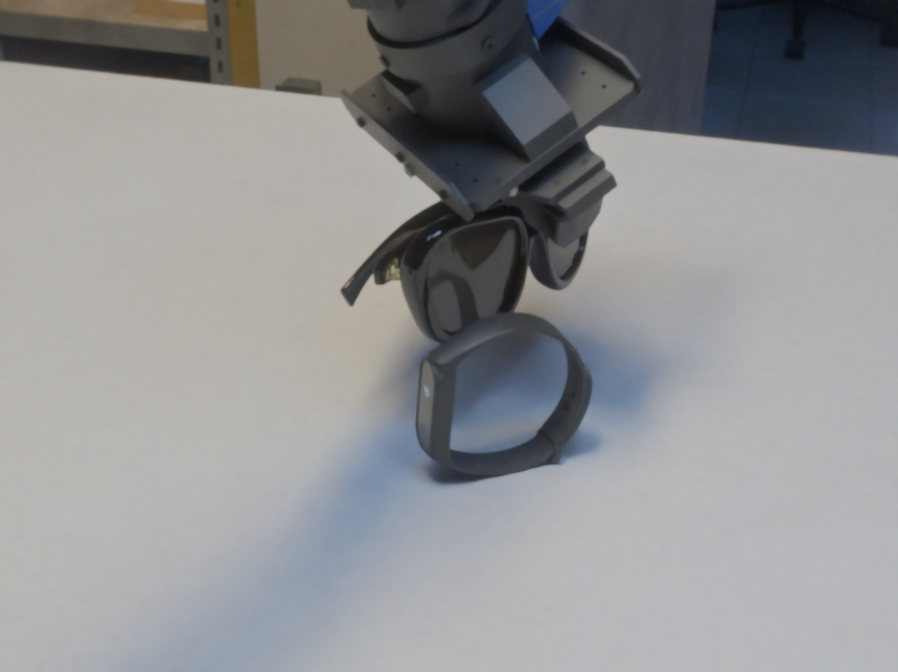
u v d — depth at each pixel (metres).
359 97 0.611
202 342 0.678
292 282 0.733
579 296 0.724
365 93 0.611
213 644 0.496
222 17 2.159
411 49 0.529
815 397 0.643
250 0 2.108
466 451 0.601
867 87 3.500
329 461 0.594
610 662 0.491
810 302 0.721
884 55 3.712
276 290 0.725
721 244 0.778
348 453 0.599
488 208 0.568
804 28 3.904
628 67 0.543
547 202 0.543
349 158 0.877
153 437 0.608
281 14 2.109
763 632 0.505
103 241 0.772
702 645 0.499
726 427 0.620
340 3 2.075
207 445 0.603
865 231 0.795
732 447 0.607
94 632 0.501
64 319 0.696
